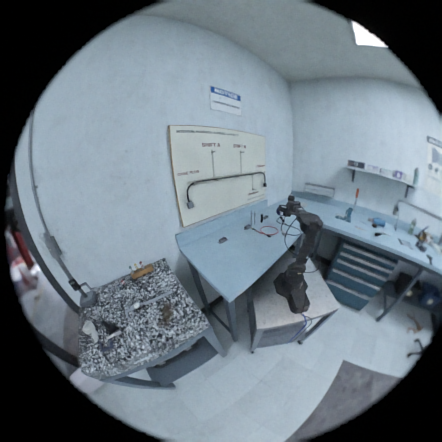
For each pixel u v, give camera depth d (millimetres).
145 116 435
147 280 527
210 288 1143
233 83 668
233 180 947
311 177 1500
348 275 903
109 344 192
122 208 509
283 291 649
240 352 785
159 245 708
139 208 575
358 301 848
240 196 1046
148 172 558
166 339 291
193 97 552
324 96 910
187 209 759
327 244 1589
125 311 347
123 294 423
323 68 602
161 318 362
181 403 297
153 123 480
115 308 345
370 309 798
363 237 728
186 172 686
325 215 1137
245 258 685
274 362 664
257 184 1155
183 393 389
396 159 606
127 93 311
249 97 810
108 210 457
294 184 1719
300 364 593
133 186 523
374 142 746
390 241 602
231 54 523
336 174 1241
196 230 848
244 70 665
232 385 502
